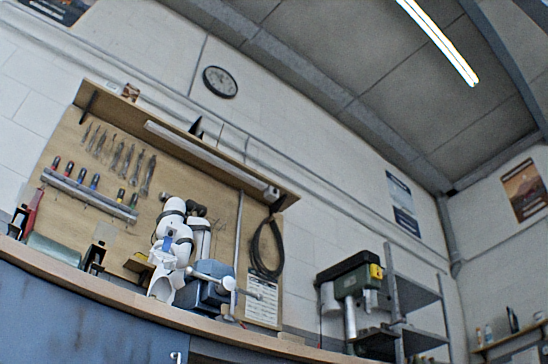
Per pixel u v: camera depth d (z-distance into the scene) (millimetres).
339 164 3354
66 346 712
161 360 849
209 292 974
